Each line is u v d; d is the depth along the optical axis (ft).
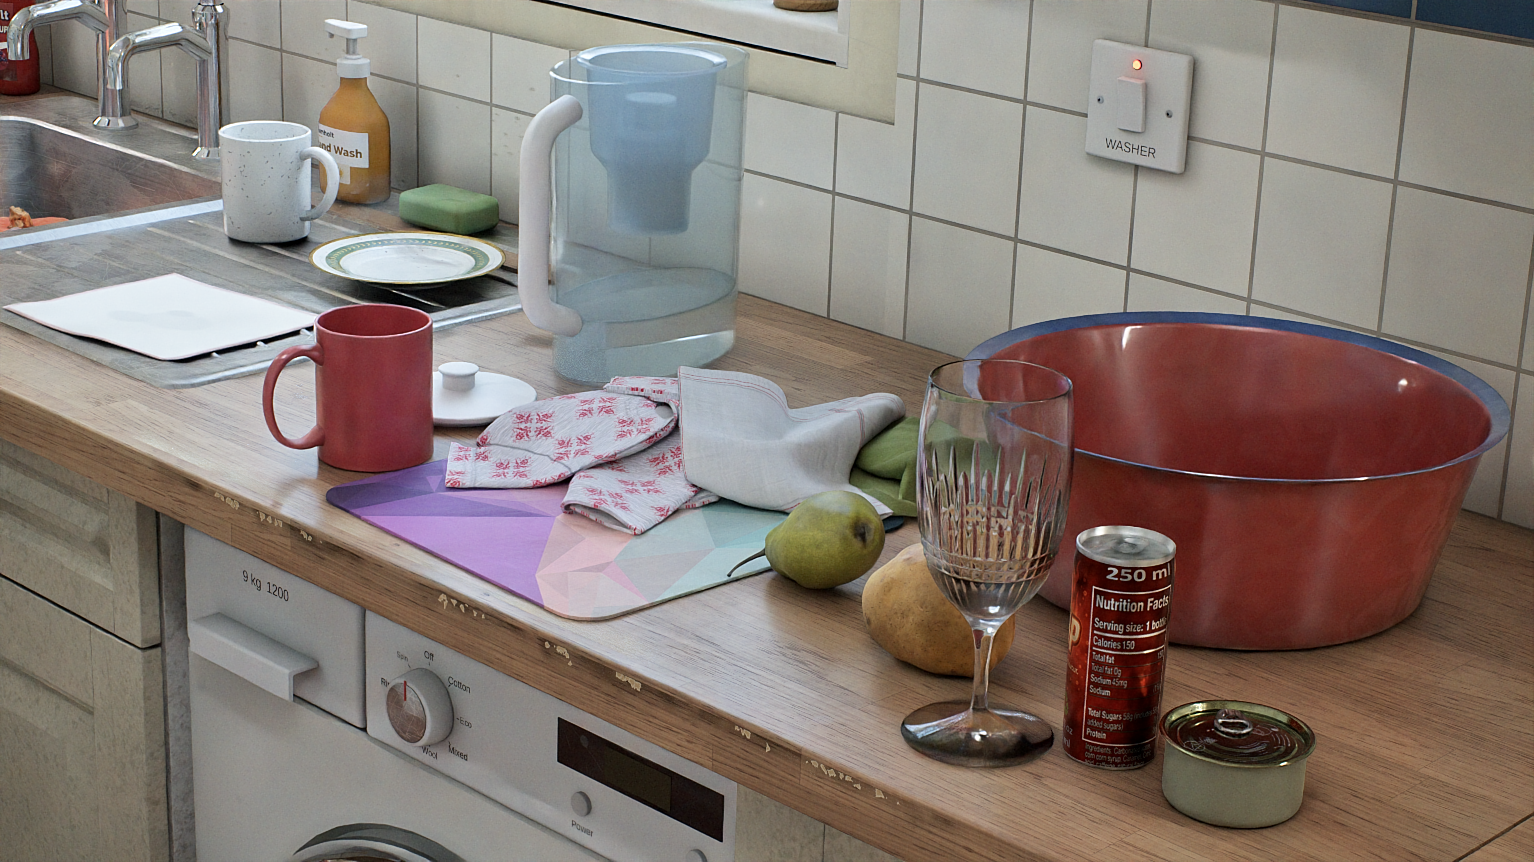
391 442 6.015
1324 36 6.042
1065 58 6.568
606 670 5.096
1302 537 5.067
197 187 8.663
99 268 7.602
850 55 7.098
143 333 6.987
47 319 7.014
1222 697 5.023
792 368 6.886
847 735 4.808
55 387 6.530
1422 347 6.031
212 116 8.753
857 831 4.701
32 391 6.495
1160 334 5.978
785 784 4.808
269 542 5.818
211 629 6.339
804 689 4.992
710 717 4.914
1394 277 6.045
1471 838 4.509
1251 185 6.263
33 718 7.030
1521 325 5.846
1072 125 6.596
